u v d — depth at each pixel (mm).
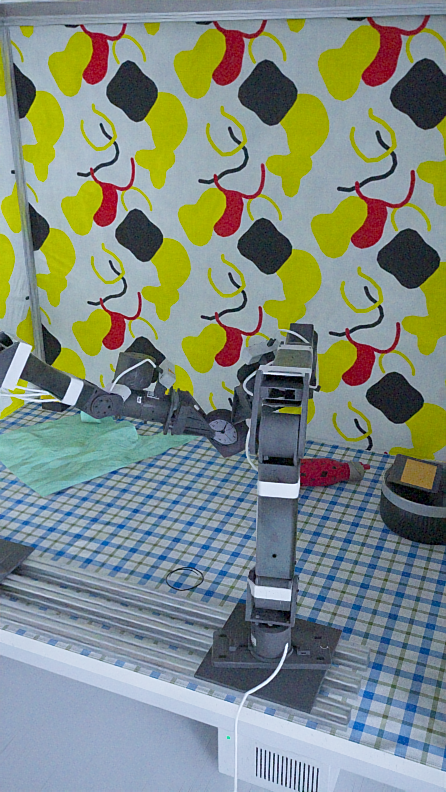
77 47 1835
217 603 1401
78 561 1521
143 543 1576
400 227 1699
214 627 1334
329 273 1804
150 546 1566
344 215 1737
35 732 1881
